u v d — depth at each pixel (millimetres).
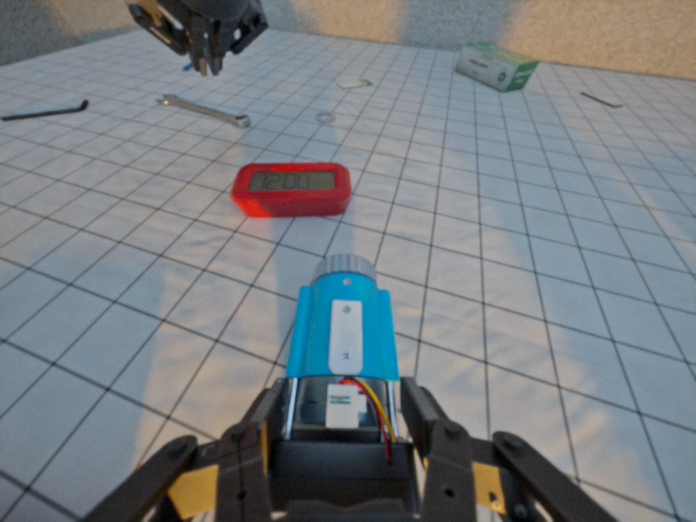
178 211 251
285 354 169
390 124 384
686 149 362
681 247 241
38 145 319
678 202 284
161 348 169
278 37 690
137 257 215
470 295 201
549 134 378
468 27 638
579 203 278
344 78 503
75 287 195
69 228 233
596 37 581
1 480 127
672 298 205
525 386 161
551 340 180
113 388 153
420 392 105
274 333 177
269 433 90
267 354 168
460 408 152
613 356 174
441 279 210
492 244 236
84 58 533
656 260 230
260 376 160
